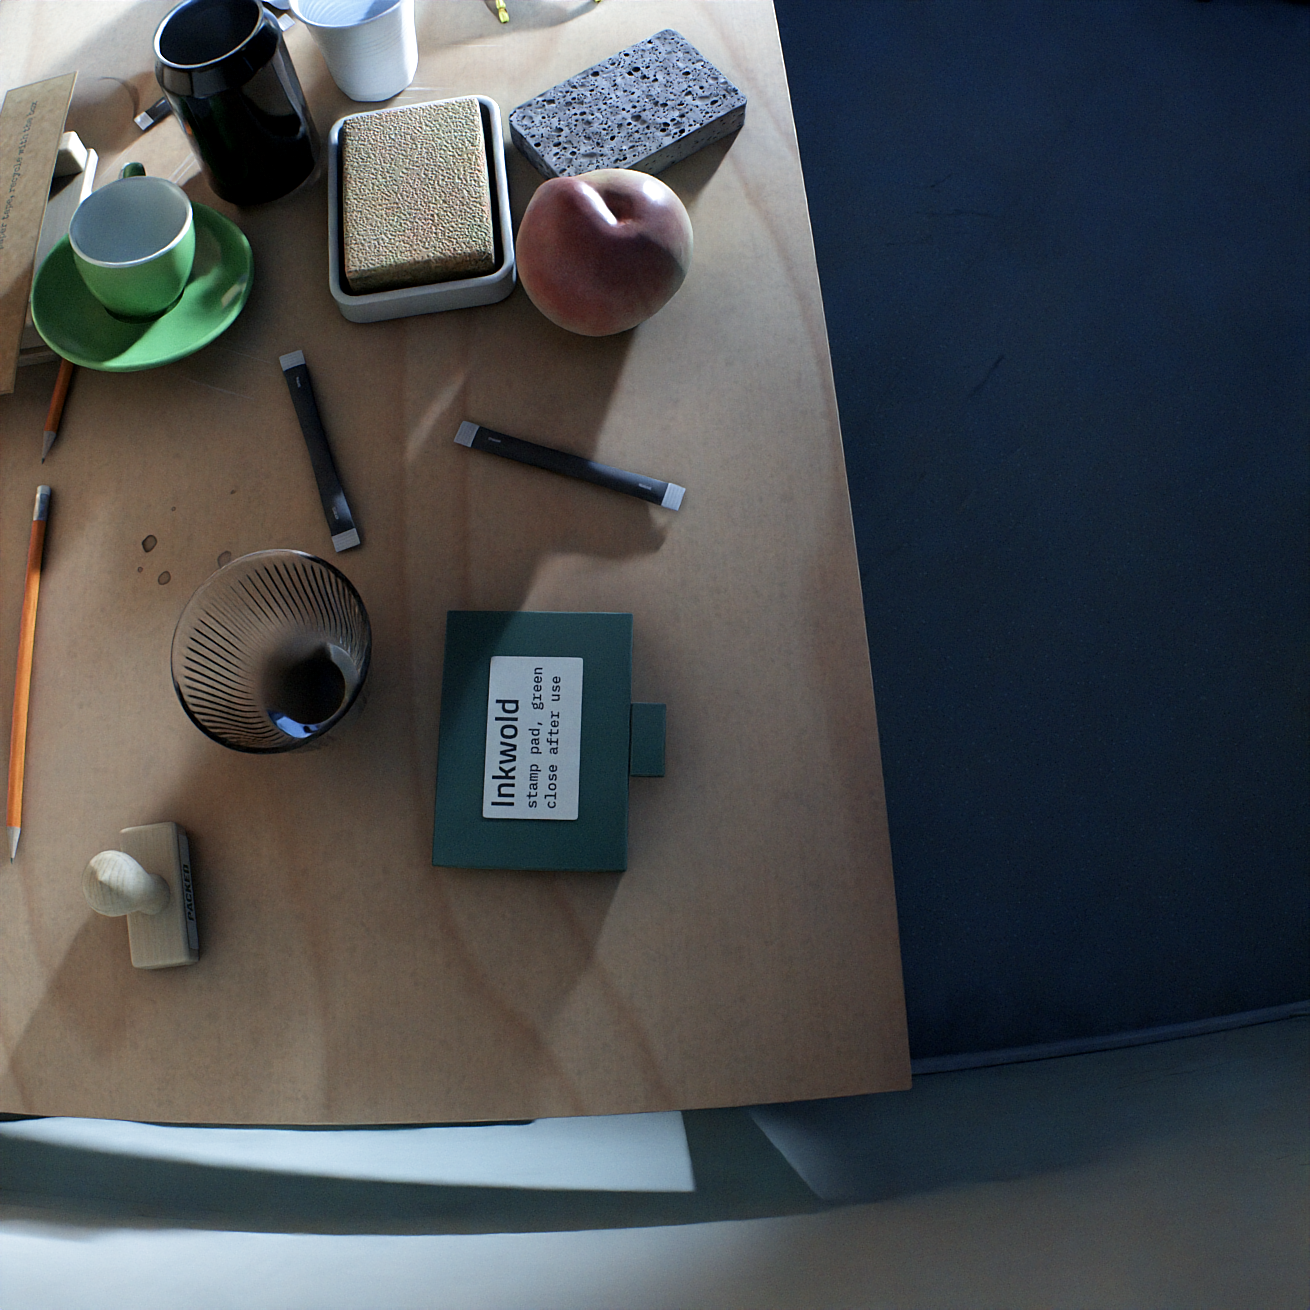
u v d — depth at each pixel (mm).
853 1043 510
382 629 562
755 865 531
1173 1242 345
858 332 1614
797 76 1740
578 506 577
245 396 596
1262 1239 321
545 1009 515
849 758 544
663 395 593
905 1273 366
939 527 1537
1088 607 1507
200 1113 502
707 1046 511
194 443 589
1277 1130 521
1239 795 1439
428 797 541
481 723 533
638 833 536
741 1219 500
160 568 571
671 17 663
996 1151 622
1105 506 1544
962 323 1618
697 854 533
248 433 590
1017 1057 1264
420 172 592
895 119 1717
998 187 1683
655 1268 410
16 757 539
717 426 588
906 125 1713
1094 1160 541
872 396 1588
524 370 598
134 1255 424
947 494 1549
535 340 602
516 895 529
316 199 629
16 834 531
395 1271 418
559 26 661
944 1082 1129
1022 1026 1369
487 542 573
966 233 1659
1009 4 1791
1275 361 1607
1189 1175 456
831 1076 506
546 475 582
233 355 603
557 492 579
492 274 587
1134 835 1428
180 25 546
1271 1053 908
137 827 518
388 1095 505
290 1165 757
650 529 574
